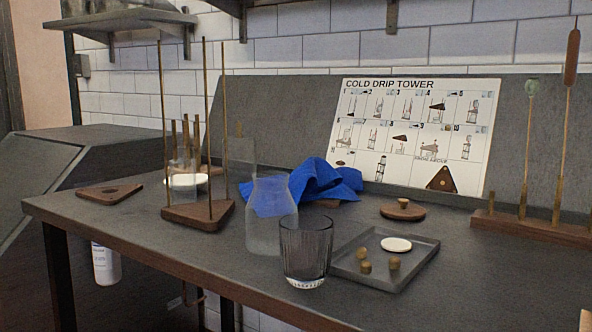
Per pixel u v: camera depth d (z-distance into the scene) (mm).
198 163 1246
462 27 1044
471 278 627
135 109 1902
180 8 1624
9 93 2787
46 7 3051
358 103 1176
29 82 3016
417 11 1102
